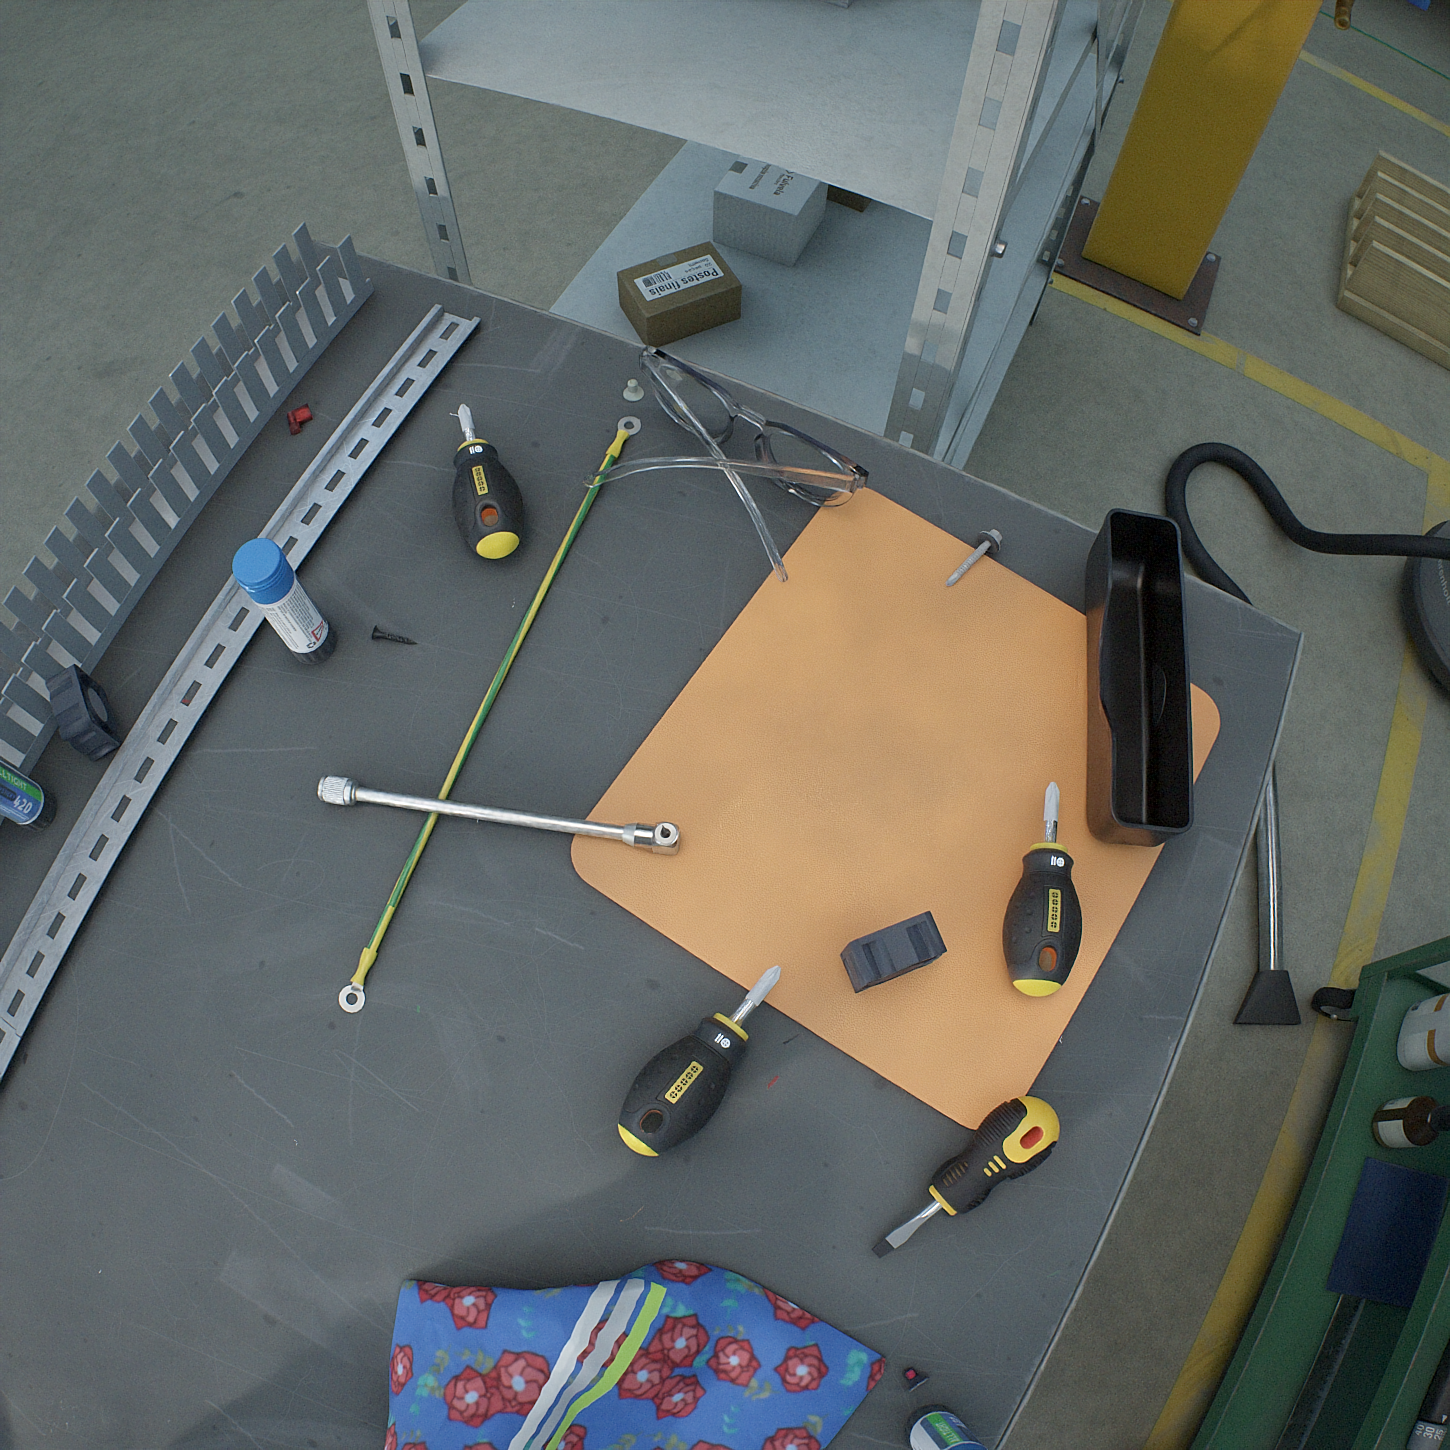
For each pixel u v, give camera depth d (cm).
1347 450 168.1
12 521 160.4
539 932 52.5
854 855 53.7
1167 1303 120.5
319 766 55.3
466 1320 42.6
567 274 177.5
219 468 60.9
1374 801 145.2
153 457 59.6
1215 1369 116.8
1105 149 194.1
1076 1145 48.8
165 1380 43.5
